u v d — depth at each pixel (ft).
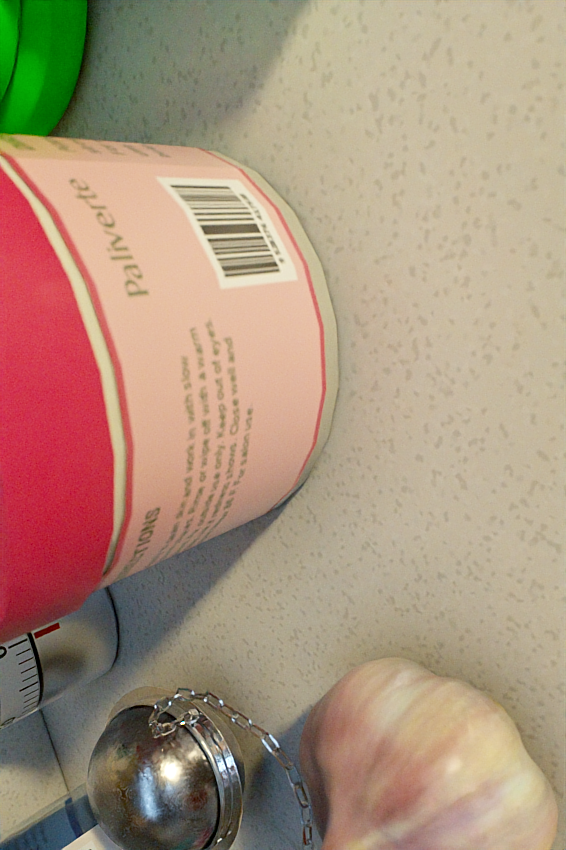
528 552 0.477
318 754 0.506
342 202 0.479
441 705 0.471
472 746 0.453
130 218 0.405
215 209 0.451
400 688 0.492
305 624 0.650
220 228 0.448
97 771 0.706
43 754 1.140
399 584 0.560
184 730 0.704
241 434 0.468
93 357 0.365
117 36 0.559
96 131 0.611
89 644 0.844
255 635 0.704
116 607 0.867
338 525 0.582
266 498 0.548
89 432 0.371
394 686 0.493
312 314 0.492
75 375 0.358
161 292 0.404
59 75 0.574
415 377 0.488
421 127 0.428
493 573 0.500
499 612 0.508
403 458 0.517
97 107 0.600
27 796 1.124
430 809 0.448
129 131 0.585
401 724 0.470
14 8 0.534
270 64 0.480
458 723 0.461
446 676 0.561
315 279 0.498
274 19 0.467
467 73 0.400
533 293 0.418
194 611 0.760
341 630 0.621
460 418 0.476
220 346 0.433
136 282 0.393
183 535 0.495
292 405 0.495
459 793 0.445
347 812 0.483
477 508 0.491
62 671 0.828
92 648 0.849
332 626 0.627
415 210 0.448
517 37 0.378
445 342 0.465
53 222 0.373
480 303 0.441
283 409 0.490
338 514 0.577
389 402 0.509
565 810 0.529
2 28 0.539
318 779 0.512
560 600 0.473
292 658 0.679
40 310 0.347
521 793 0.458
